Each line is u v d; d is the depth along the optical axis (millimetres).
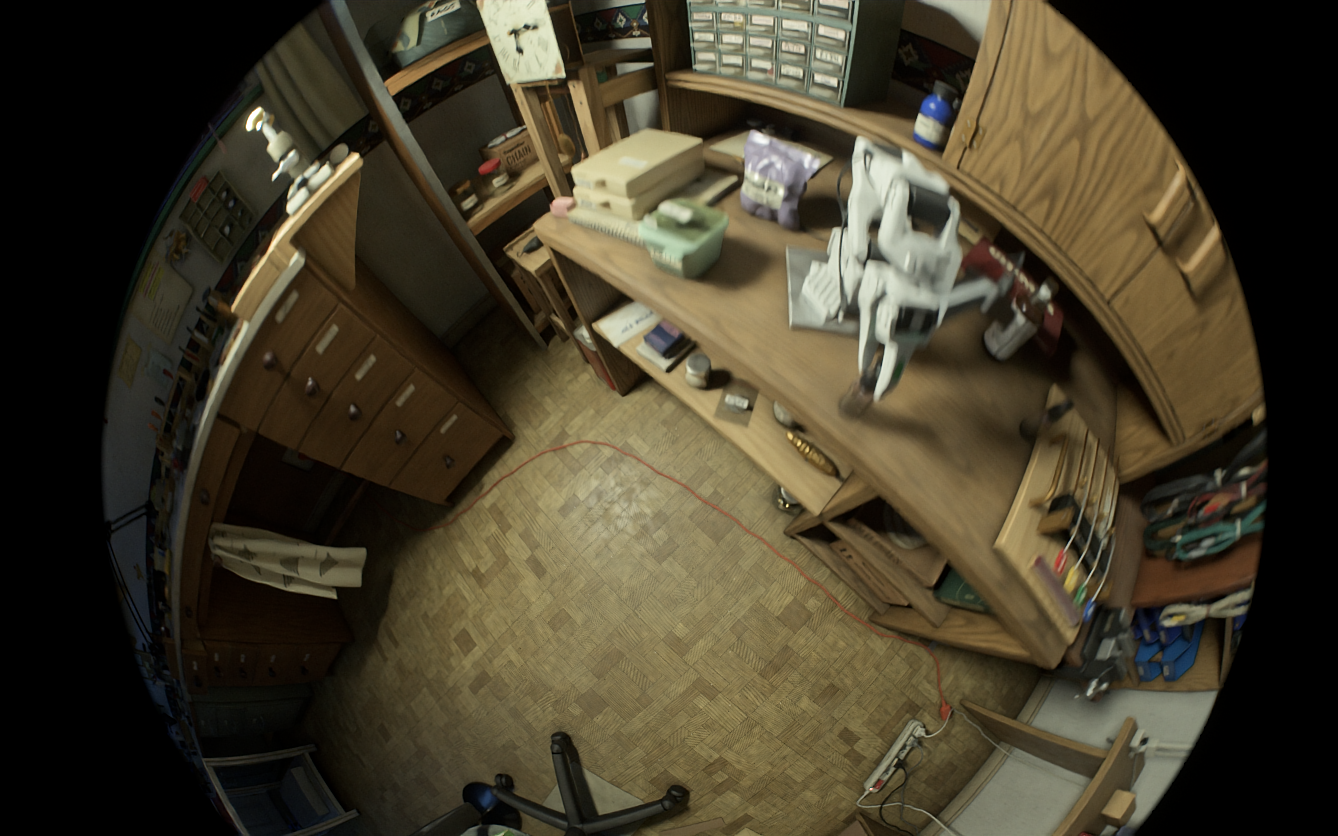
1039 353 367
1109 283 163
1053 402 322
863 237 257
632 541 1012
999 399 351
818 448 664
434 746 817
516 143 649
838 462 652
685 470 1063
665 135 436
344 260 390
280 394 369
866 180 249
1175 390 119
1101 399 334
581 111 410
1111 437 312
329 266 369
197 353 277
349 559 748
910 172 170
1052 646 247
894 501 355
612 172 402
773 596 937
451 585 1003
